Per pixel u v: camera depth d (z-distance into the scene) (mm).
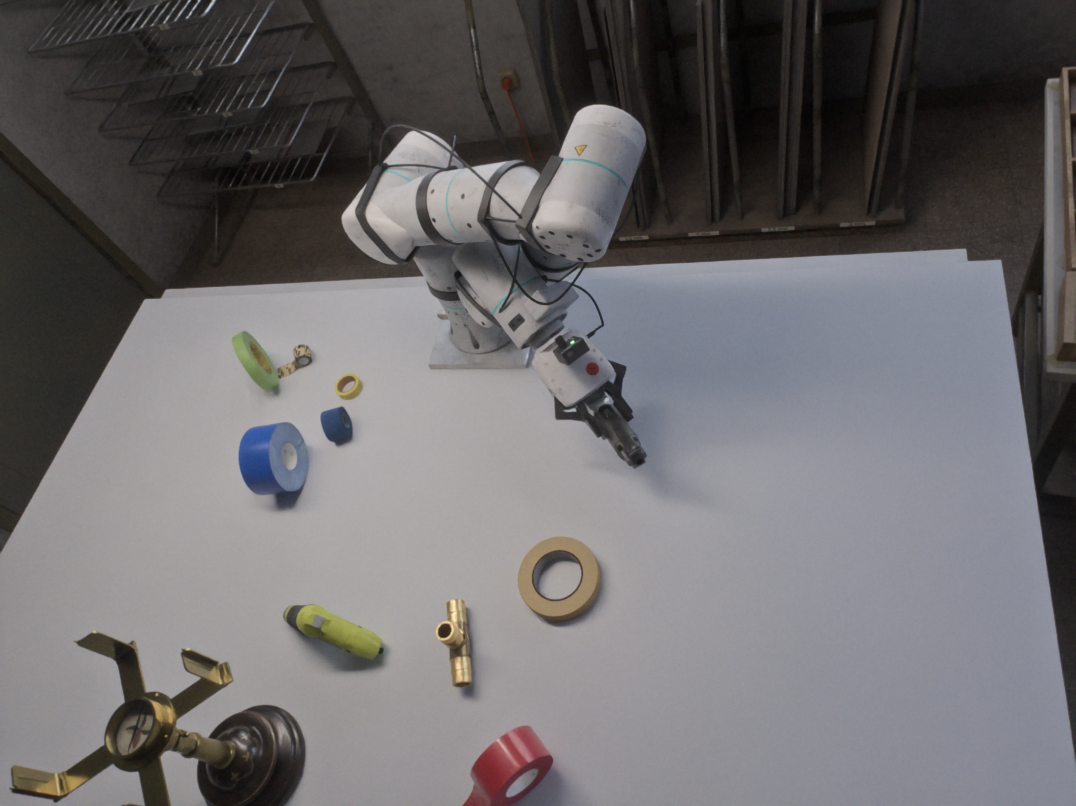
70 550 1588
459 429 1466
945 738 977
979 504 1118
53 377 2813
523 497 1345
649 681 1118
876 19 2334
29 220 2724
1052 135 1536
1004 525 1093
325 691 1256
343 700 1239
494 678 1187
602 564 1236
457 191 1065
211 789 1161
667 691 1104
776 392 1312
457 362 1538
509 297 1213
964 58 2523
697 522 1228
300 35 2948
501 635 1221
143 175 3177
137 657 1079
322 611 1231
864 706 1022
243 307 1853
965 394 1214
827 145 2617
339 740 1205
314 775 1186
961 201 2444
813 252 2505
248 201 3571
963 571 1076
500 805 1044
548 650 1186
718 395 1342
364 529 1405
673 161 2794
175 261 3338
